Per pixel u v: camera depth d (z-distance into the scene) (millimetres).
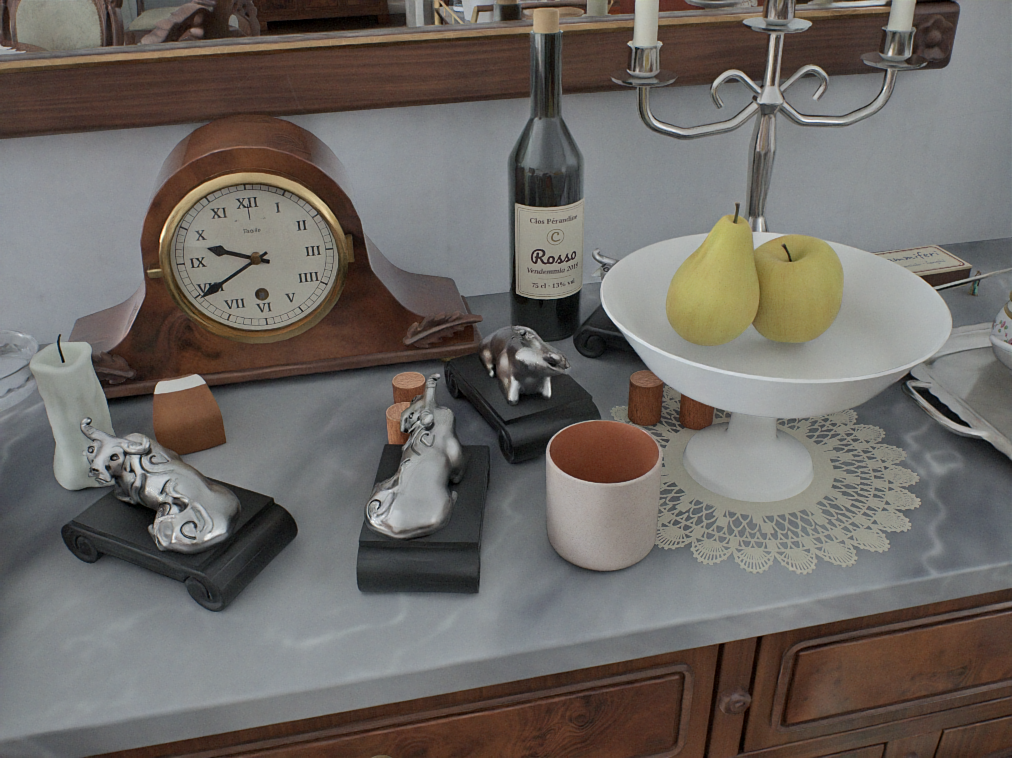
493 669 612
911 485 747
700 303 682
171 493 643
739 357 735
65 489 765
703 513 722
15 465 795
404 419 703
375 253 929
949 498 732
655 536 676
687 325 696
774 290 699
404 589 643
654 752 737
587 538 648
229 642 618
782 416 644
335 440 819
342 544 701
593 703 688
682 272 695
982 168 1127
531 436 767
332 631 625
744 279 677
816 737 778
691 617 630
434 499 645
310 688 587
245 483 768
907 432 811
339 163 893
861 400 641
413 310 893
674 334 763
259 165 791
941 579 662
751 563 672
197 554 634
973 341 931
